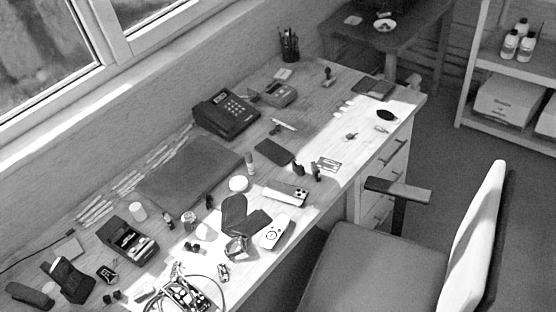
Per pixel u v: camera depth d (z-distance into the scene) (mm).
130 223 1459
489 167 2369
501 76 2478
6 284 1354
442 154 2477
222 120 1659
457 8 2518
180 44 1657
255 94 1821
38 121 1412
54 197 1487
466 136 2549
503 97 2356
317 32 2265
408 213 2231
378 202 1934
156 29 1579
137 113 1605
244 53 1909
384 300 1447
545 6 2210
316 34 2266
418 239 2120
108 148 1572
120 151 1619
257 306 1988
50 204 1487
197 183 1513
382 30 2073
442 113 2709
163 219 1453
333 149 1576
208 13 1759
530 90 2366
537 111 2489
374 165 1698
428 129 2629
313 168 1455
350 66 2686
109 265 1354
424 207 2244
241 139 1676
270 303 1990
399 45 2011
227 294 1234
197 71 1744
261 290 2040
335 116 1696
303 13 2109
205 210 1456
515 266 1961
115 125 1554
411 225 2179
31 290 1264
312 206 1410
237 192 1493
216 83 1855
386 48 2025
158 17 1606
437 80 2726
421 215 2212
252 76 1957
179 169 1572
